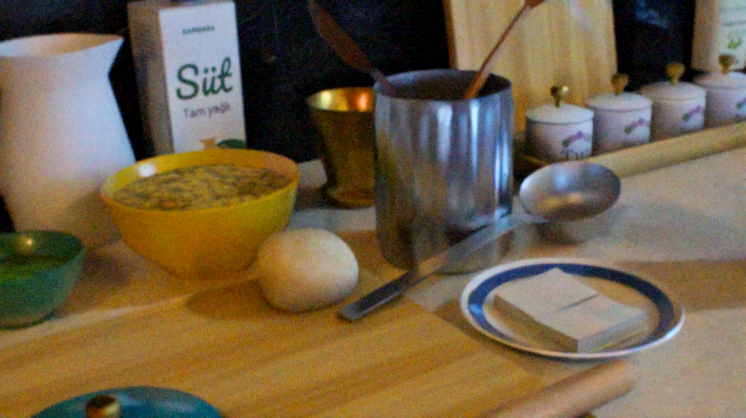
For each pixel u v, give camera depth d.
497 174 0.723
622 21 1.235
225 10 0.852
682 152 0.976
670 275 0.725
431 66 1.090
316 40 1.001
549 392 0.498
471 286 0.672
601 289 0.683
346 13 1.012
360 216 0.868
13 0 0.830
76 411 0.513
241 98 0.886
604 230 0.816
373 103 0.739
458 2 1.030
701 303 0.679
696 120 1.008
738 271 0.728
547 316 0.628
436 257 0.690
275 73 0.986
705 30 1.170
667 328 0.608
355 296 0.664
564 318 0.623
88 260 0.793
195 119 0.863
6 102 0.778
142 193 0.752
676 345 0.623
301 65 1.000
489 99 0.700
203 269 0.720
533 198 0.819
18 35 0.840
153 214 0.682
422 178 0.712
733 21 1.163
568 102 1.127
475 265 0.739
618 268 0.692
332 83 1.026
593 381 0.510
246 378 0.564
